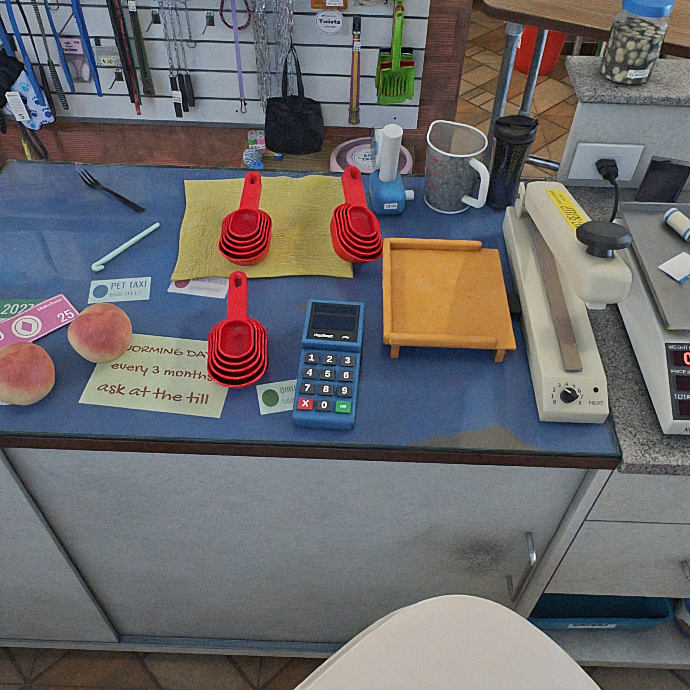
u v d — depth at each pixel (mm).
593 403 877
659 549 1064
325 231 1152
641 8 1047
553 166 2281
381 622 794
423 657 725
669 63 1188
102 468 966
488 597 1262
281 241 1130
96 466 963
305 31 2217
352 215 1096
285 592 1270
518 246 1061
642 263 952
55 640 1453
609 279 777
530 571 1065
